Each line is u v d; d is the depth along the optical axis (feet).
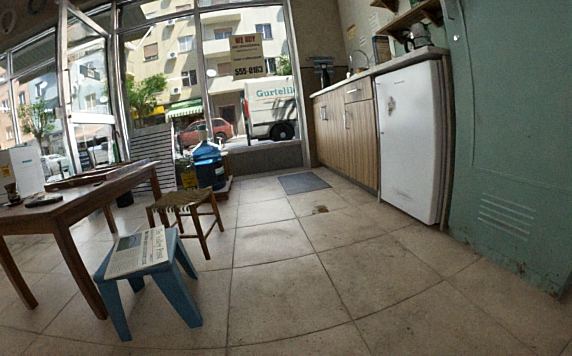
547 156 1.127
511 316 1.083
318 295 2.176
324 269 2.637
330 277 2.444
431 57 2.427
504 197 1.650
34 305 1.667
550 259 1.061
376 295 1.984
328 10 7.302
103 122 6.350
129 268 1.581
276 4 7.559
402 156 3.365
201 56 7.523
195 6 7.052
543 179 1.180
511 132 1.499
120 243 2.046
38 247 3.353
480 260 1.915
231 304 2.177
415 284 1.966
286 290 2.336
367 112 4.191
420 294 1.803
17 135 6.621
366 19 5.793
